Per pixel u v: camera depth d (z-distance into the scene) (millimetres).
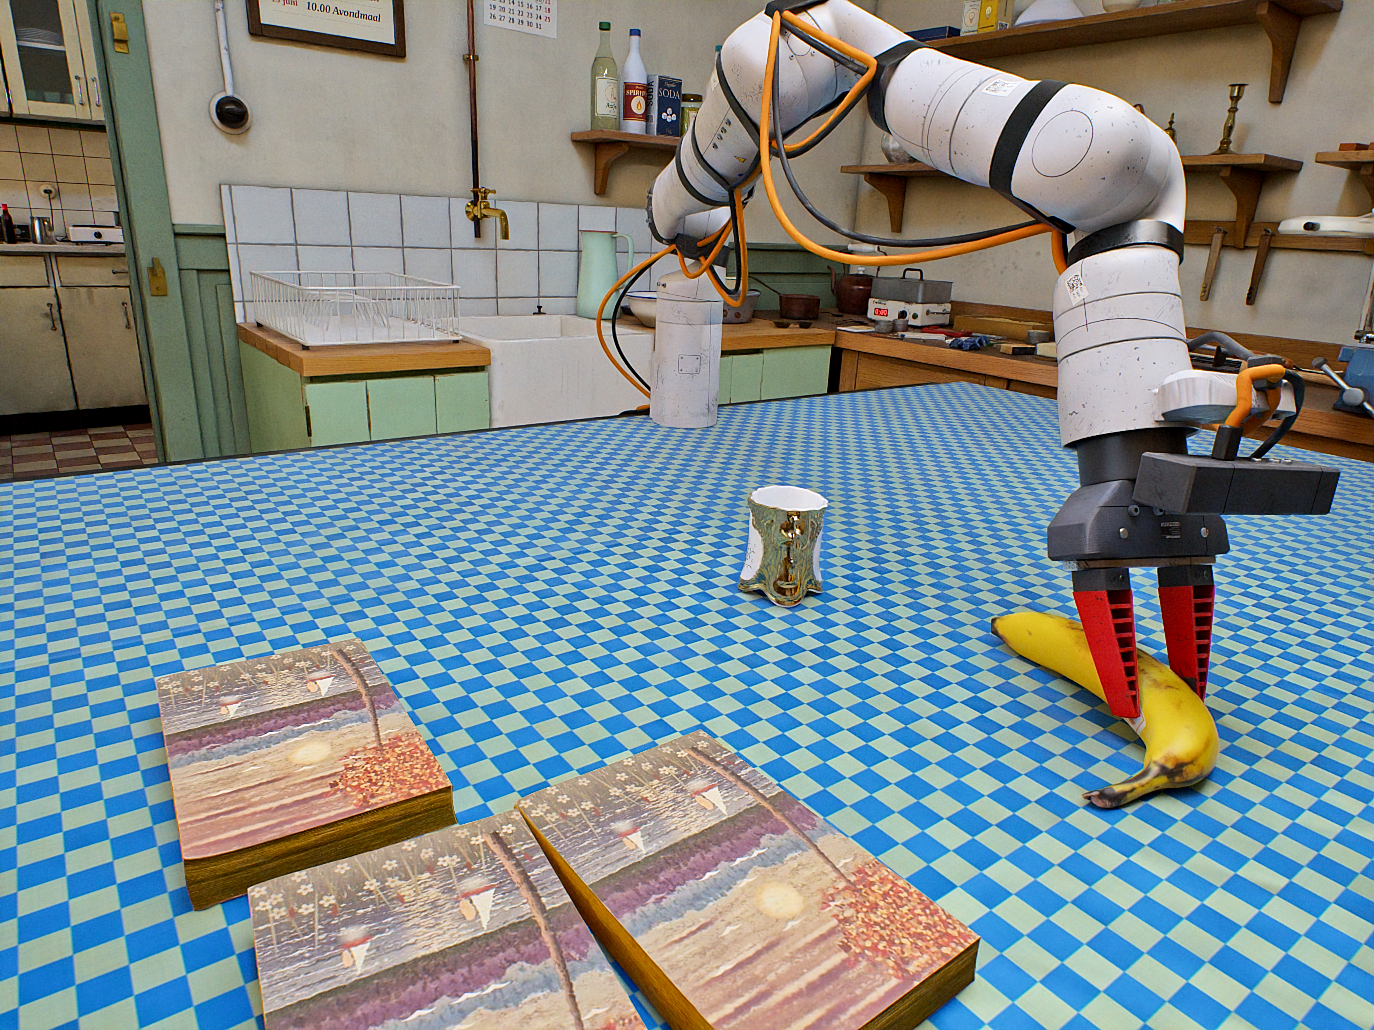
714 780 406
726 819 380
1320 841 418
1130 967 340
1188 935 357
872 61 627
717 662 561
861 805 428
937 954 313
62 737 452
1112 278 495
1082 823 423
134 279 1958
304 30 1964
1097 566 485
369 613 607
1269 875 393
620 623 609
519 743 465
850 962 308
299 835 360
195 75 1880
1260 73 2124
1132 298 491
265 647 553
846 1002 292
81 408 4334
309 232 2090
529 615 615
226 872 346
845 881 347
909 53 621
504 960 302
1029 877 385
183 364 2009
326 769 400
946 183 2869
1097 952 346
